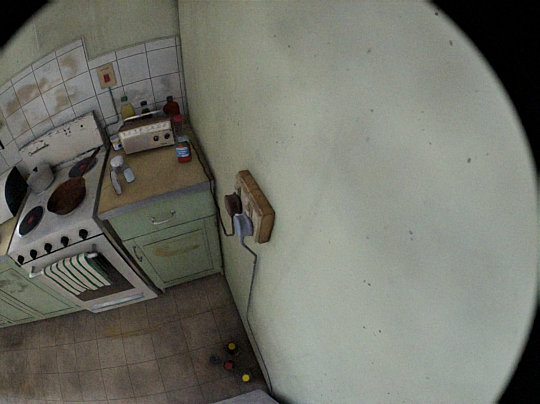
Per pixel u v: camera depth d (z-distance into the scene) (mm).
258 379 1119
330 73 127
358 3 62
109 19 460
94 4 351
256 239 392
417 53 55
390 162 113
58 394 885
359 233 166
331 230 207
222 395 1058
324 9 89
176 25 623
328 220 207
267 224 357
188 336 1273
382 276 149
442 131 67
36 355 1018
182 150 792
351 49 96
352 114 128
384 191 127
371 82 98
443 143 70
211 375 1131
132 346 1204
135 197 731
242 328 1314
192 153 890
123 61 675
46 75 506
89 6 346
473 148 52
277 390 806
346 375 228
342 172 165
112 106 841
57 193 705
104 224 780
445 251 87
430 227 96
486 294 57
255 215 345
